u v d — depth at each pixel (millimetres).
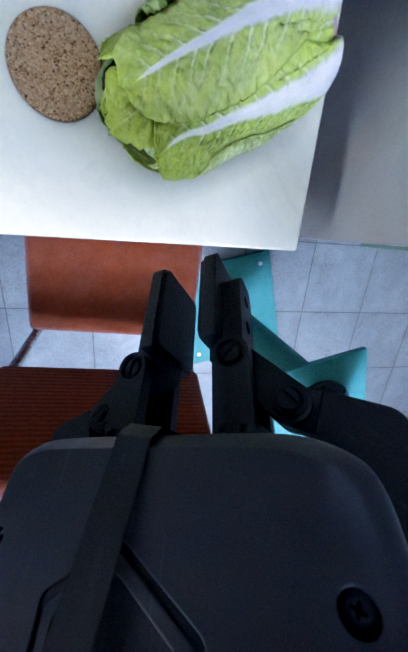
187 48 206
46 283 627
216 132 243
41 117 302
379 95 363
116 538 52
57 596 53
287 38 211
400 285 1344
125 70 209
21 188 322
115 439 70
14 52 276
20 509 69
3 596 59
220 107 225
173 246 647
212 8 205
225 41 205
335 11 219
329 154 463
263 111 240
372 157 375
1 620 56
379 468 59
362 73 392
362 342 1428
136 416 85
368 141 382
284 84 230
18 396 453
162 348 99
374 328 1410
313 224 508
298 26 211
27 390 467
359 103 398
